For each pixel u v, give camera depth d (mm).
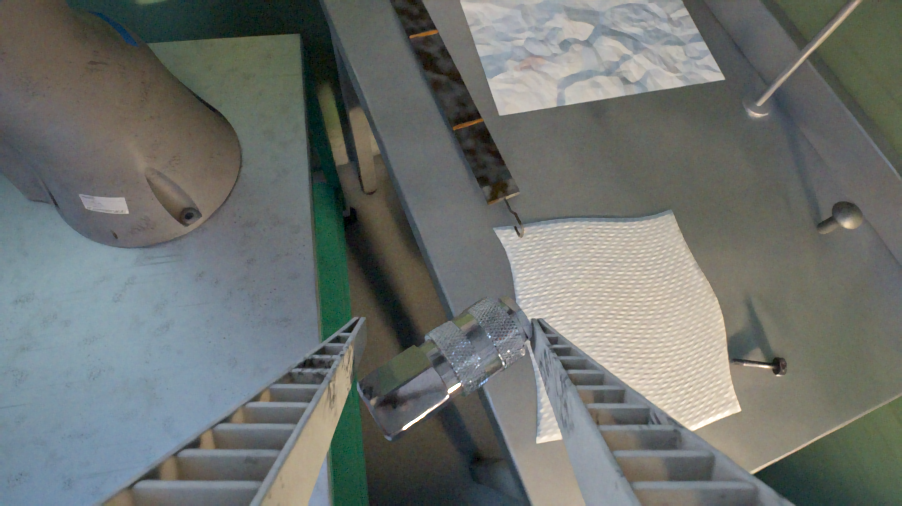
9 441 546
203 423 569
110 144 517
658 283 515
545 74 606
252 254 648
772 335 505
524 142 568
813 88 573
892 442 646
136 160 549
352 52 596
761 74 630
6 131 466
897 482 658
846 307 523
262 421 112
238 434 102
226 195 669
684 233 540
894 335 515
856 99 552
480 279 502
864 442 687
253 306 623
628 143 579
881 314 523
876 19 508
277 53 772
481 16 633
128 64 491
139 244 633
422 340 1281
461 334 163
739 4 626
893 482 664
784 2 592
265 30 959
